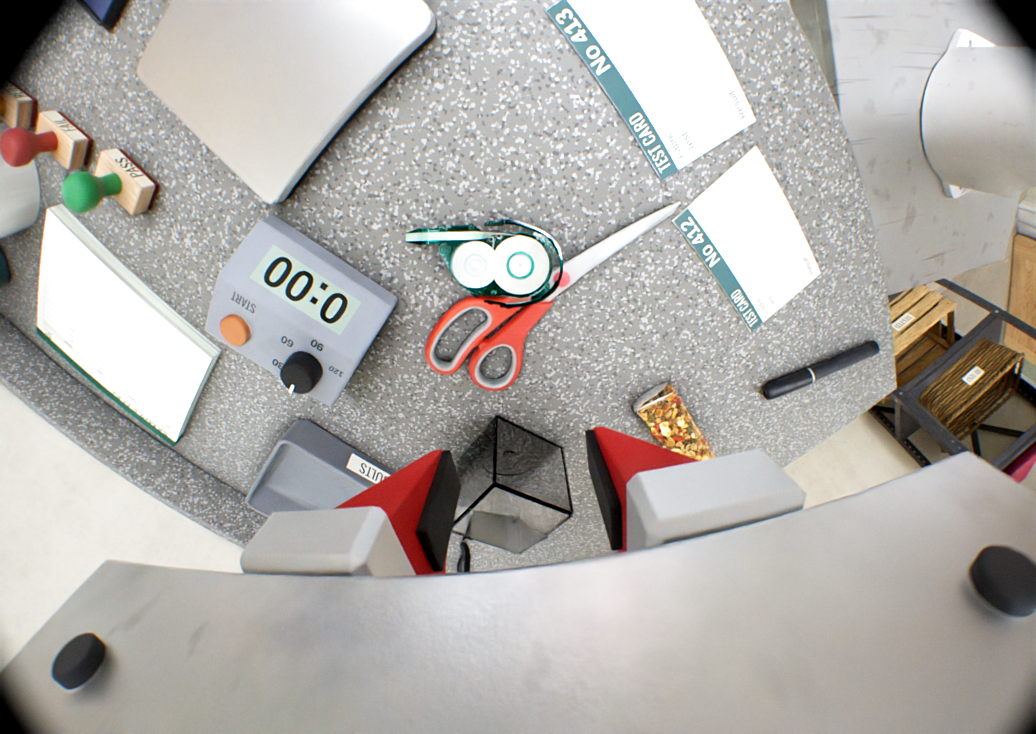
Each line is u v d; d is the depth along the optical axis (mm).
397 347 271
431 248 227
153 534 277
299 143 163
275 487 362
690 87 168
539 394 306
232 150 157
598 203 215
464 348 263
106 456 259
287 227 201
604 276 246
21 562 151
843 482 1096
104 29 97
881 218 275
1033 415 625
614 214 219
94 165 149
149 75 117
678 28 147
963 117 166
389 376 287
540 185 207
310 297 204
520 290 229
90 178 123
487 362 284
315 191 197
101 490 250
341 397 297
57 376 238
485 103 175
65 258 171
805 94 164
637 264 241
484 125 183
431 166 196
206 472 352
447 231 212
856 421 1169
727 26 144
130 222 182
